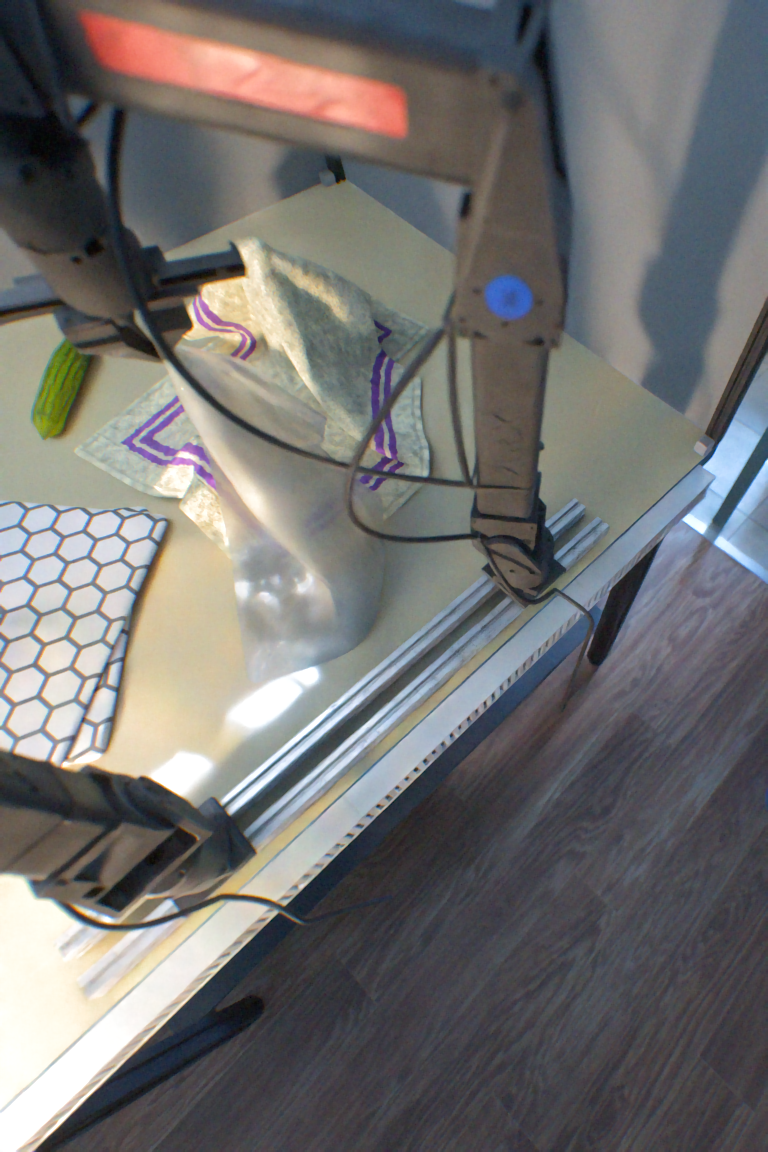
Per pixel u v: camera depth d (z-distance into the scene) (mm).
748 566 1736
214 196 870
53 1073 442
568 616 642
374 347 761
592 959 1260
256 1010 1145
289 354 657
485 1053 1176
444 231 887
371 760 557
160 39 214
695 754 1475
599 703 1521
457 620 611
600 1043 1194
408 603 634
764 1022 1228
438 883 1309
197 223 877
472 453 734
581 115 603
